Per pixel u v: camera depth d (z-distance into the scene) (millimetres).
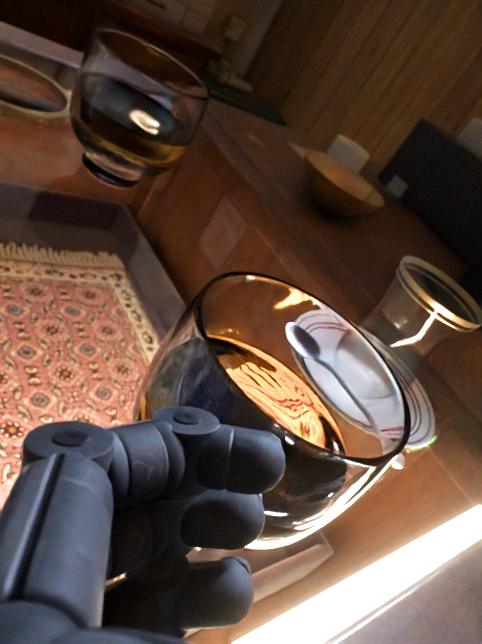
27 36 522
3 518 77
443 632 234
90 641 52
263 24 2410
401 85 1930
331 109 2163
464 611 251
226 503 124
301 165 701
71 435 100
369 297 485
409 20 1909
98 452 96
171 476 109
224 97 1999
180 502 122
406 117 1913
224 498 125
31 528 72
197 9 1744
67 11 1502
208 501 124
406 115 1913
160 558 124
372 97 2020
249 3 2304
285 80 2352
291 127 2323
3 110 373
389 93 1966
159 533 118
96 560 74
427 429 326
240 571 129
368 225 655
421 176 833
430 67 1847
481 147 794
